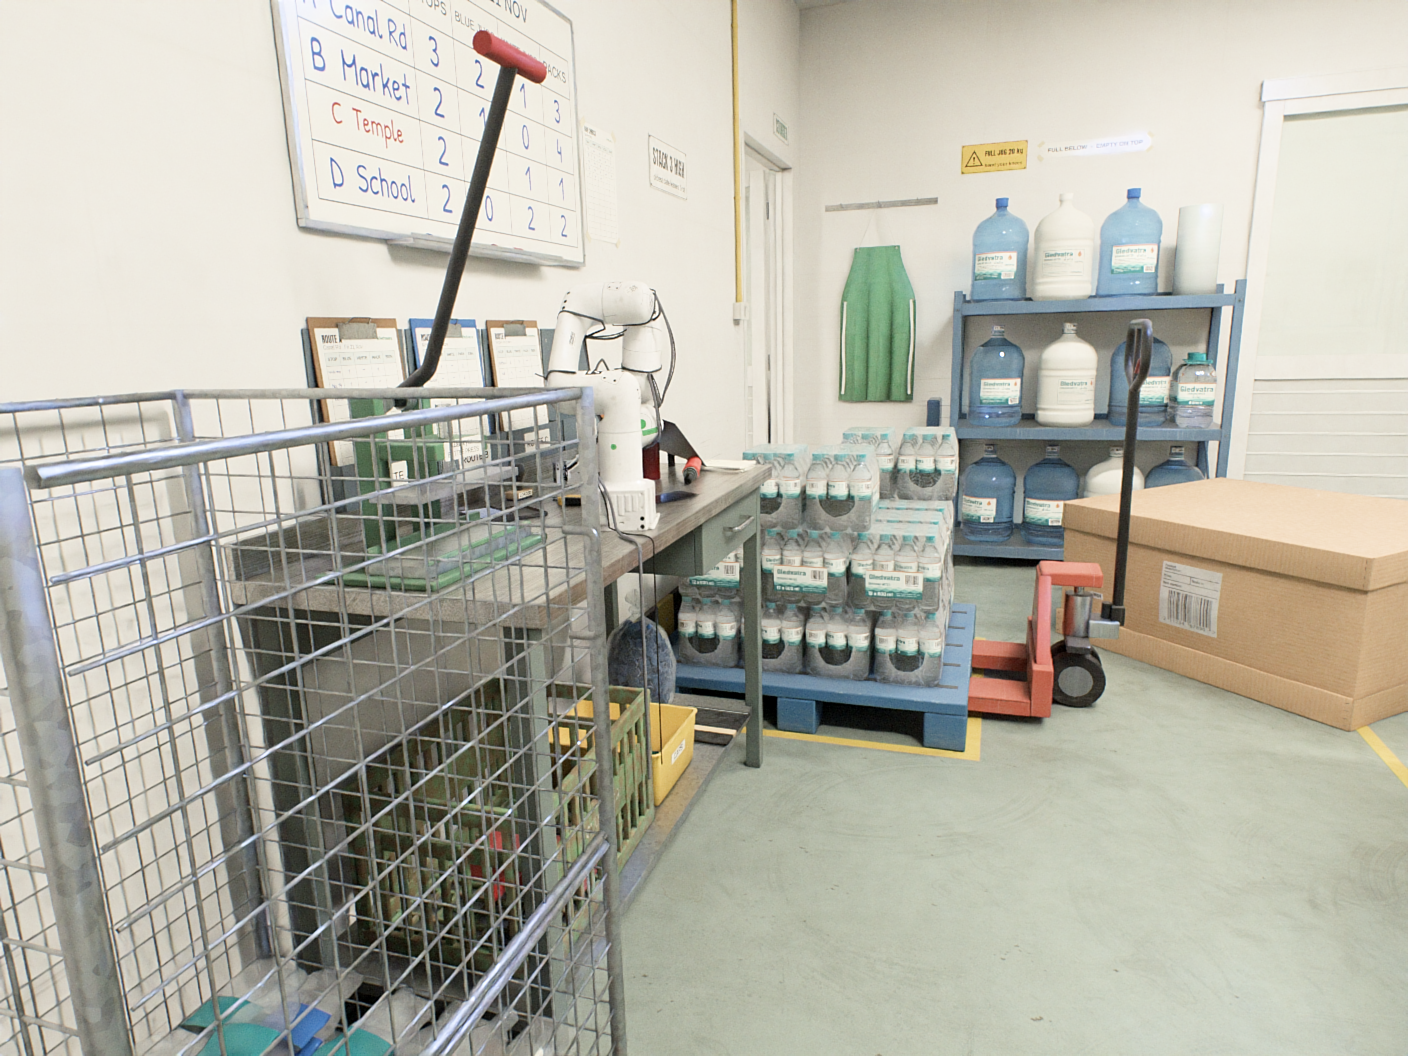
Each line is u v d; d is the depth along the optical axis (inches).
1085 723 108.27
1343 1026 61.19
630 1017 63.47
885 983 66.10
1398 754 98.78
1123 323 178.21
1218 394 175.68
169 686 49.19
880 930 71.92
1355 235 163.43
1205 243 159.17
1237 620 114.34
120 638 46.30
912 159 183.89
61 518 43.12
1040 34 172.10
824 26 183.74
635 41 105.62
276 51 54.41
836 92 185.71
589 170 95.29
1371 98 156.82
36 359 41.70
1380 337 165.54
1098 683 111.20
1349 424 168.56
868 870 79.93
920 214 185.65
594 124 96.18
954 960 68.32
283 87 54.65
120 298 45.49
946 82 178.91
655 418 69.42
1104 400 182.28
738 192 145.84
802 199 192.41
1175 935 70.53
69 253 42.95
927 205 184.86
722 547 81.62
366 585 50.49
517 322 82.11
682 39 120.50
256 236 53.52
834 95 185.95
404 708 69.10
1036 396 186.16
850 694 104.38
